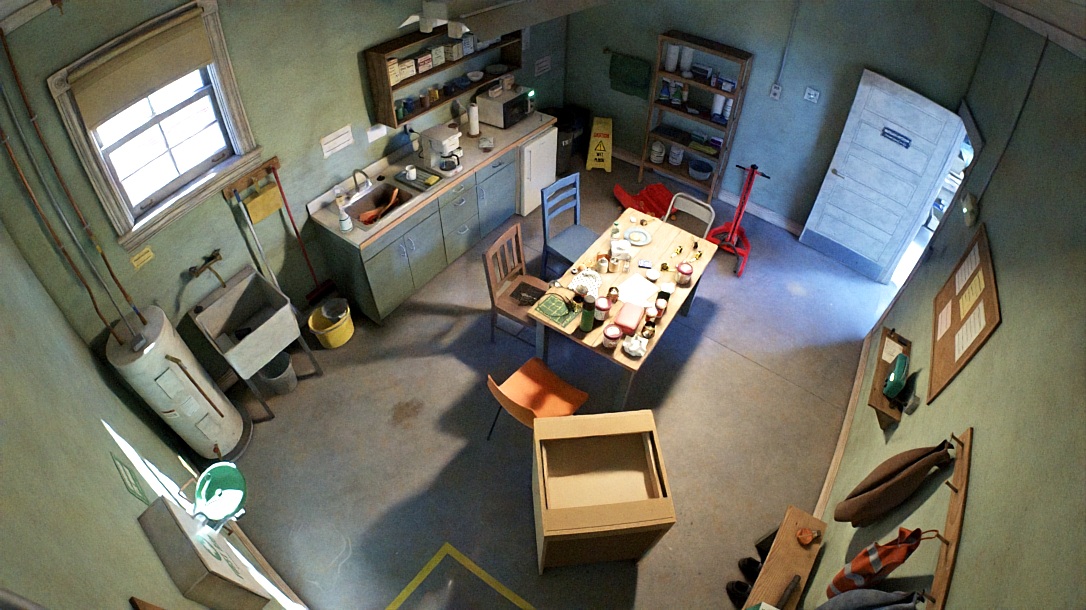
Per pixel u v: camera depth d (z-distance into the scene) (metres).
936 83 2.945
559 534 2.031
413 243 3.778
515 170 4.472
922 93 3.097
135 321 2.373
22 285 1.477
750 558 2.633
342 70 3.113
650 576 2.658
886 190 3.784
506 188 4.495
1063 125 1.122
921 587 1.178
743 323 4.010
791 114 4.115
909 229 3.857
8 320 1.101
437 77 3.909
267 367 3.472
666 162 5.178
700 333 3.936
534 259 4.516
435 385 3.591
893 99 3.240
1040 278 1.200
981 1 2.175
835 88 3.658
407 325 3.977
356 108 3.399
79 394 1.553
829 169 4.075
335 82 3.120
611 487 2.294
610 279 3.282
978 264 1.893
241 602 1.383
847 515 1.938
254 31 2.399
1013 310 1.378
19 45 1.194
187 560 1.205
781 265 4.522
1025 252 1.383
